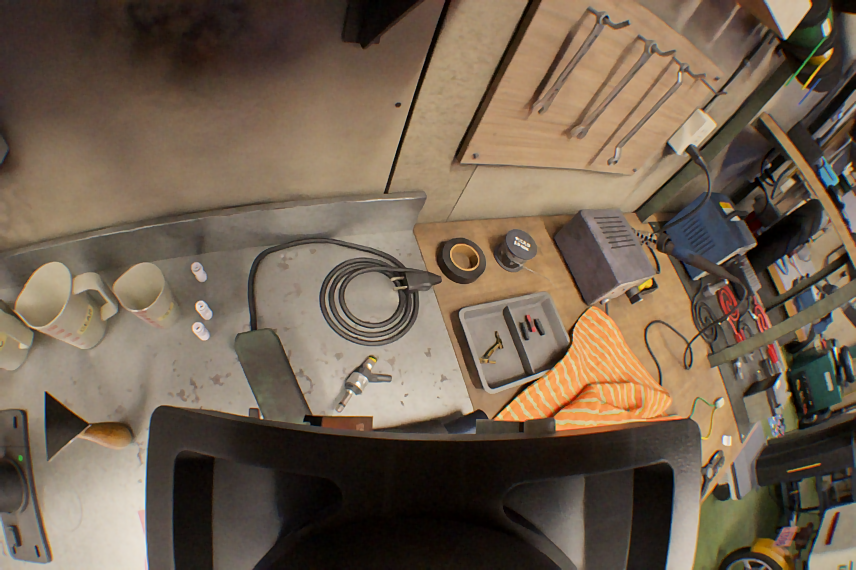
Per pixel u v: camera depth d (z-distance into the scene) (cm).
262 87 23.2
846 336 158.1
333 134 30.2
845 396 148.5
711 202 52.7
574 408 37.1
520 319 44.2
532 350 42.4
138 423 26.6
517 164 39.3
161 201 29.6
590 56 25.5
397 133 32.4
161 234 31.8
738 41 24.4
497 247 49.3
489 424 11.3
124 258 32.6
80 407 24.7
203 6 15.4
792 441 95.7
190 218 31.9
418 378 37.3
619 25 18.5
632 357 45.9
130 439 24.5
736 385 50.5
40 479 18.6
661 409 39.8
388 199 39.5
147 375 29.2
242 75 21.6
